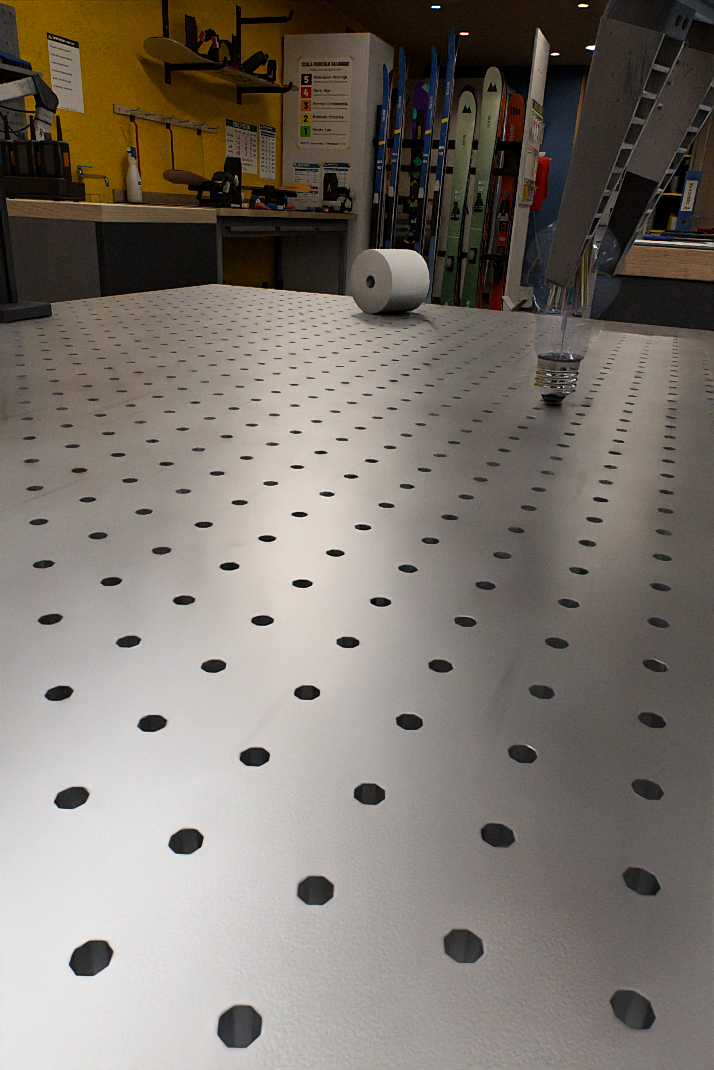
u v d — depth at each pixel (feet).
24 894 0.398
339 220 17.193
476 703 0.576
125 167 13.113
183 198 14.726
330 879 0.417
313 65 17.036
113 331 2.111
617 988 0.365
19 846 0.427
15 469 1.013
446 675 0.609
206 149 15.226
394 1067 0.326
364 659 0.625
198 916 0.391
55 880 0.407
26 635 0.633
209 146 15.302
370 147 17.580
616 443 1.285
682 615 0.724
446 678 0.605
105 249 4.570
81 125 11.981
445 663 0.631
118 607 0.684
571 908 0.407
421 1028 0.343
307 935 0.384
